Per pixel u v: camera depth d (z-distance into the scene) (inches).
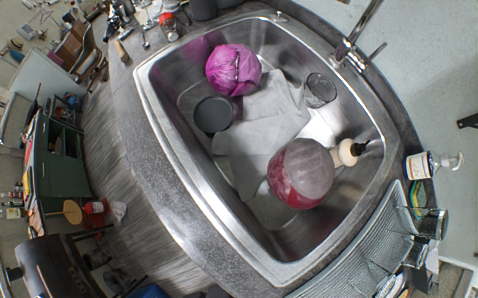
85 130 47.37
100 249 24.01
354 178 12.27
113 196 41.32
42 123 18.51
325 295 6.42
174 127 10.20
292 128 16.14
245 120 16.99
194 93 18.25
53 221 18.44
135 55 12.24
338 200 11.63
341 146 11.89
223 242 8.51
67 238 14.73
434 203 6.26
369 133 11.73
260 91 18.19
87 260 19.28
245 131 16.69
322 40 12.70
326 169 10.03
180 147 9.77
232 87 14.21
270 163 12.94
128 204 41.09
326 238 8.46
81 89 47.42
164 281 34.30
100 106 50.20
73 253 13.73
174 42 12.17
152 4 16.33
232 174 16.12
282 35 13.76
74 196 26.29
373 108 10.85
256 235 9.54
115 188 42.11
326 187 10.04
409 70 6.09
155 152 9.77
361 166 12.78
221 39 14.55
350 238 8.30
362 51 9.99
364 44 9.29
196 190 9.14
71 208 20.59
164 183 9.31
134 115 10.42
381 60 8.65
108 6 59.33
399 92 8.61
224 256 8.25
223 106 14.75
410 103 7.77
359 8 6.49
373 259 7.34
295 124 16.17
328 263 7.87
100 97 51.50
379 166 9.74
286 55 15.75
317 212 12.73
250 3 14.67
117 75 11.64
